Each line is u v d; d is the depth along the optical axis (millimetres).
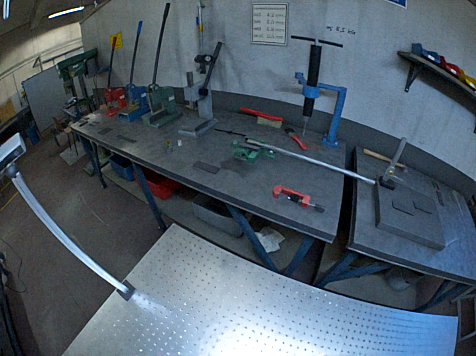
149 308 486
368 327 387
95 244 1413
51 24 2907
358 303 464
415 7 331
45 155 2719
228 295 538
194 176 798
